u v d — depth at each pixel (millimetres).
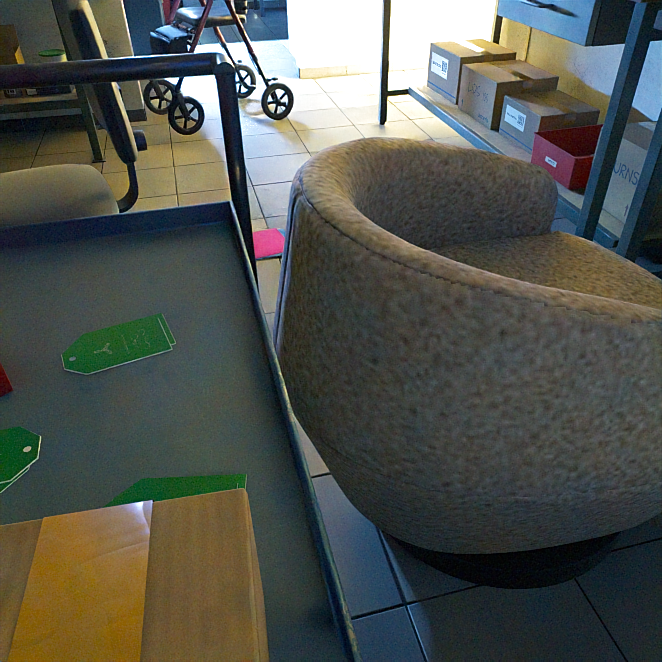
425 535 1038
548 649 1054
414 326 746
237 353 520
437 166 1168
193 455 427
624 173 1874
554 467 807
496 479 817
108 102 1286
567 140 2321
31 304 586
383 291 750
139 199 2590
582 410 766
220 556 253
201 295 594
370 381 815
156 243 682
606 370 741
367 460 878
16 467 419
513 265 1235
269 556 362
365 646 1062
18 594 241
